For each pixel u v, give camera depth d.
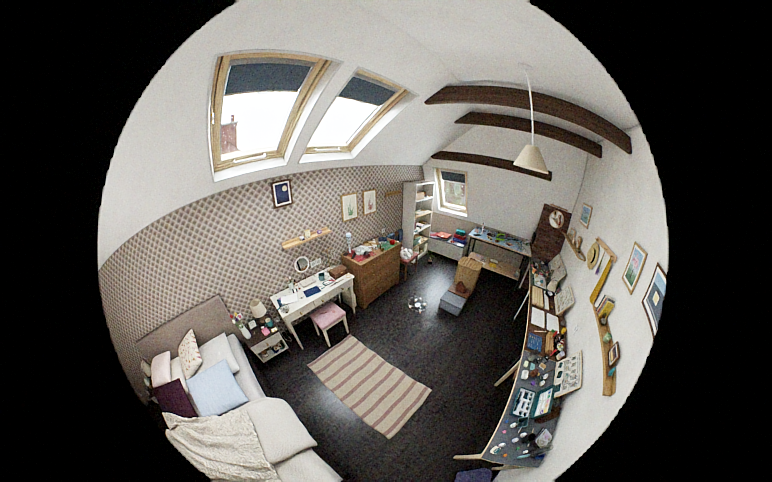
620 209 0.495
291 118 1.112
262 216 1.655
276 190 1.674
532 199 2.500
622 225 0.474
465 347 2.124
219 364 0.937
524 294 2.942
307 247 2.247
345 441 1.056
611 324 0.417
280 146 1.384
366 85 1.107
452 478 0.544
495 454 0.418
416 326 2.543
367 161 2.437
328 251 2.544
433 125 2.007
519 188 2.571
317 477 0.409
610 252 0.675
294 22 0.236
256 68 0.470
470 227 4.037
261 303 1.769
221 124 0.687
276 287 2.024
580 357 0.658
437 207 4.377
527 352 1.176
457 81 1.122
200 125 0.472
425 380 1.752
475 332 2.334
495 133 2.183
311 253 2.324
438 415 1.319
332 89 0.890
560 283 1.960
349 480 0.547
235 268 1.535
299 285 2.207
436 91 1.260
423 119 1.779
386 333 2.440
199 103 0.334
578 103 0.427
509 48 0.365
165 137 0.278
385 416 1.357
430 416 1.321
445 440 1.020
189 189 0.825
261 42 0.262
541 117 1.199
